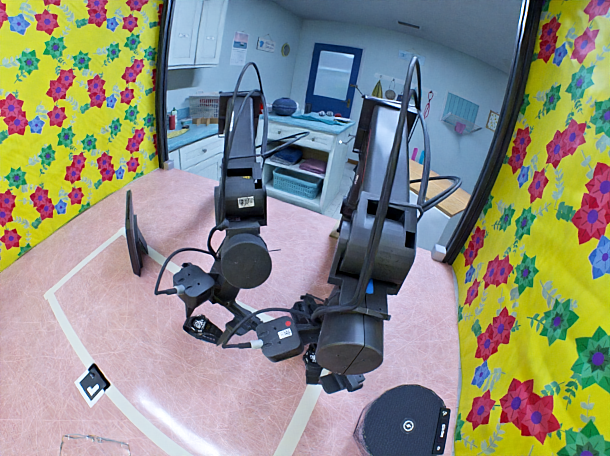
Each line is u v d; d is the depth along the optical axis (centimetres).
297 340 24.2
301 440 24.9
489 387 24.5
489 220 50.2
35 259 33.8
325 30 281.0
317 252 63.3
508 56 152.3
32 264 32.2
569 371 11.2
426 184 21.7
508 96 36.8
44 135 33.0
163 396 25.3
